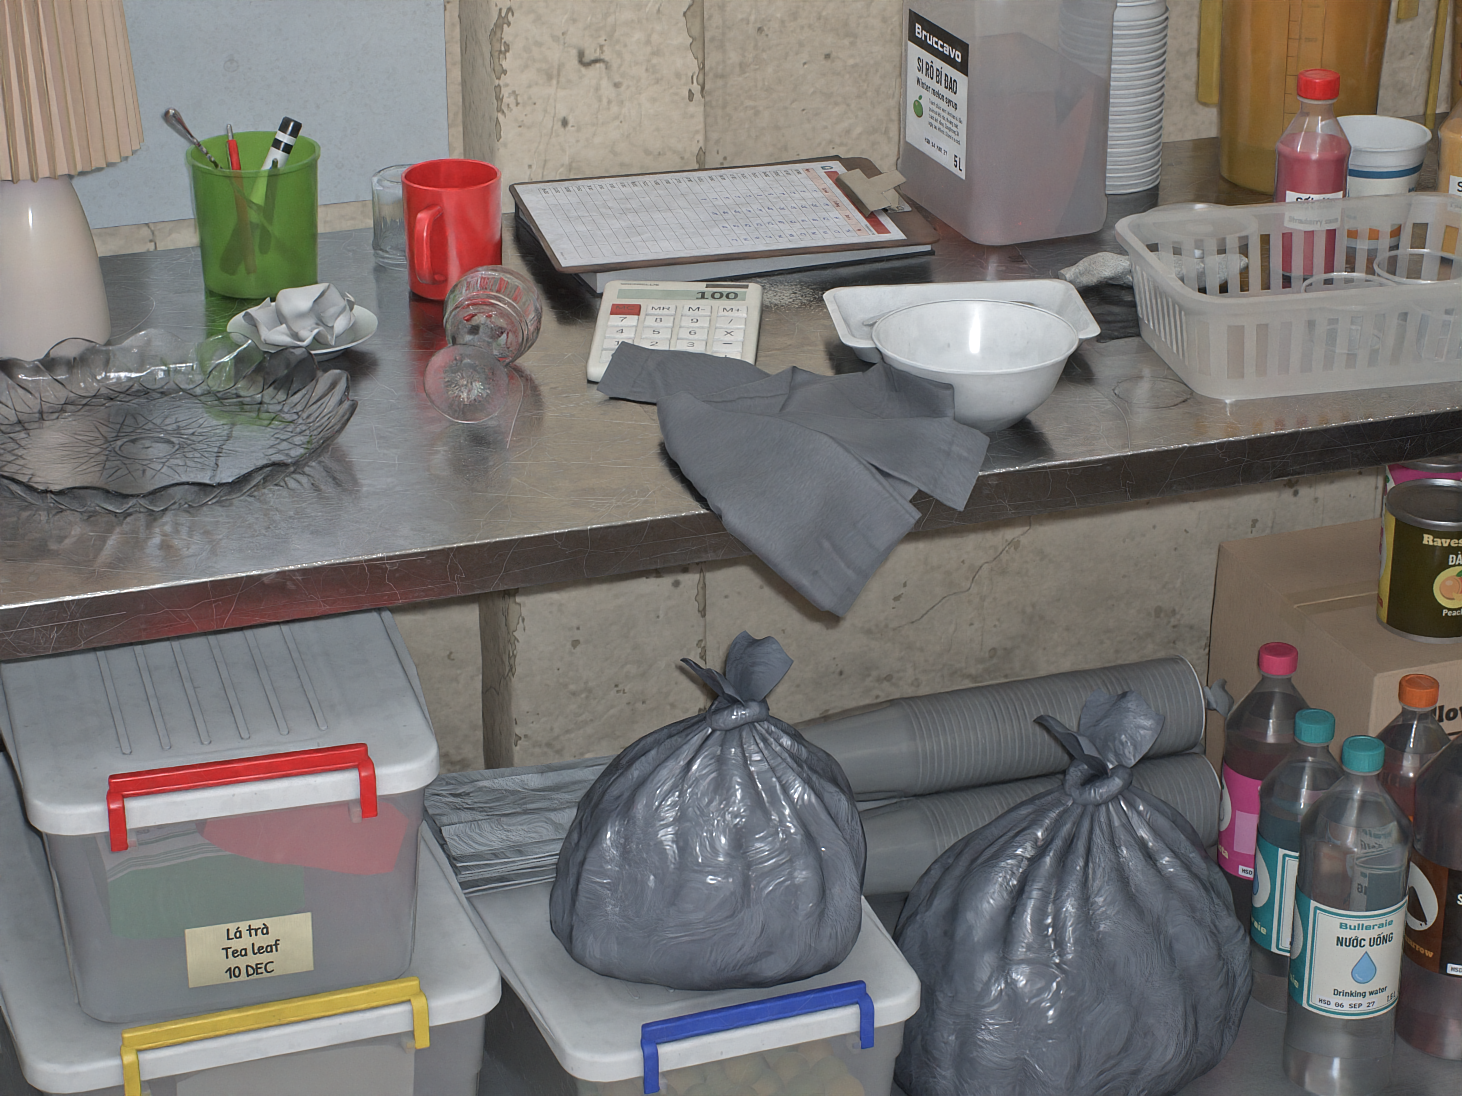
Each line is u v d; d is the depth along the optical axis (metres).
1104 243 2.889
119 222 2.986
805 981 2.661
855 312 2.716
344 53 2.993
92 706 2.508
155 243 3.008
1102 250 2.873
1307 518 3.524
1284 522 3.517
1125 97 2.975
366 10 2.984
